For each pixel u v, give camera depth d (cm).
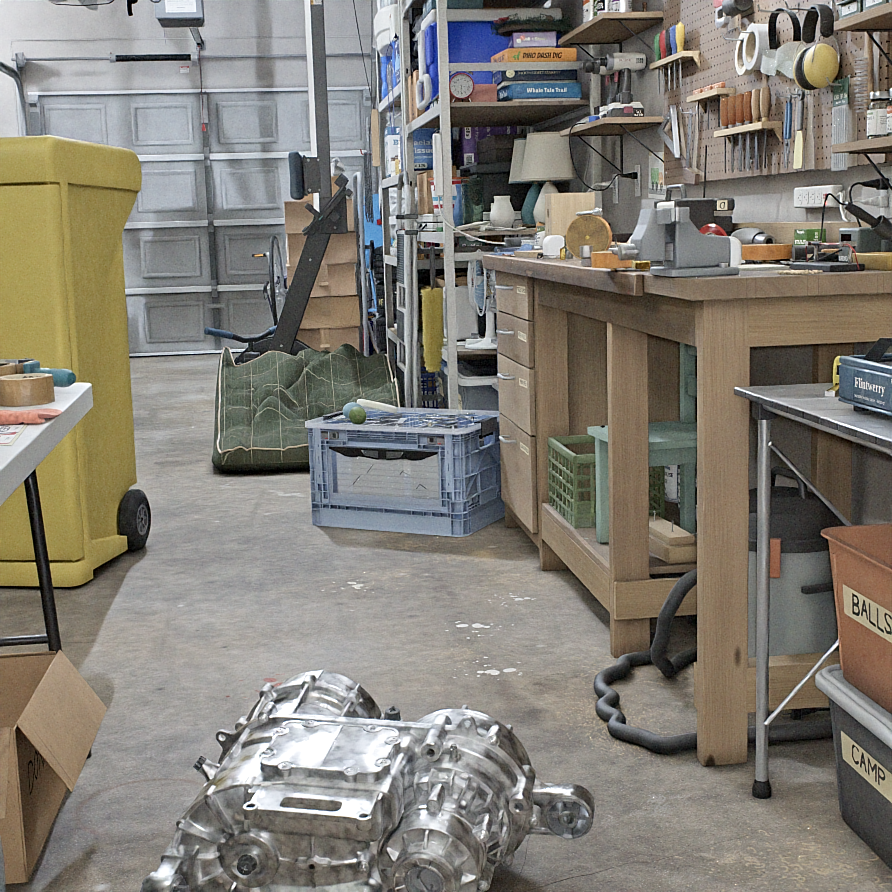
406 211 609.4
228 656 330.2
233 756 208.0
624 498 313.9
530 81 533.6
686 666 312.8
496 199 558.4
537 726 278.6
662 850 222.6
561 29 532.1
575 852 222.8
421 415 491.0
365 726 209.1
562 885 211.9
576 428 399.4
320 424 463.1
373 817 192.3
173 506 511.0
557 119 599.6
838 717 226.1
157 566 420.6
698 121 402.7
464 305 575.2
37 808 229.1
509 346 425.0
